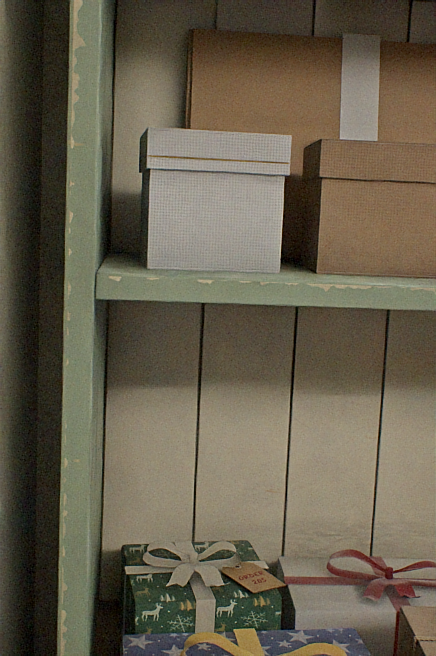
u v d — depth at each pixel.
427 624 0.696
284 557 0.941
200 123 0.862
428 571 0.921
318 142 0.714
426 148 0.701
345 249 0.715
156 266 0.687
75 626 0.657
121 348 0.929
